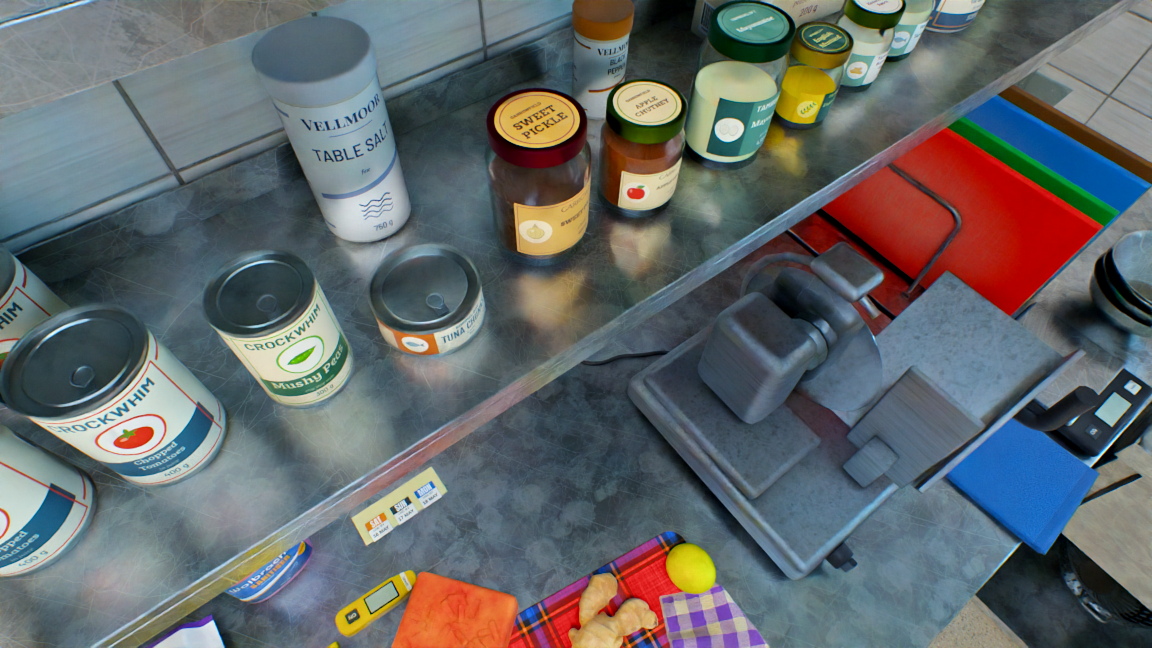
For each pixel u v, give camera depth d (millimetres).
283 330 385
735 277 1170
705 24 707
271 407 459
